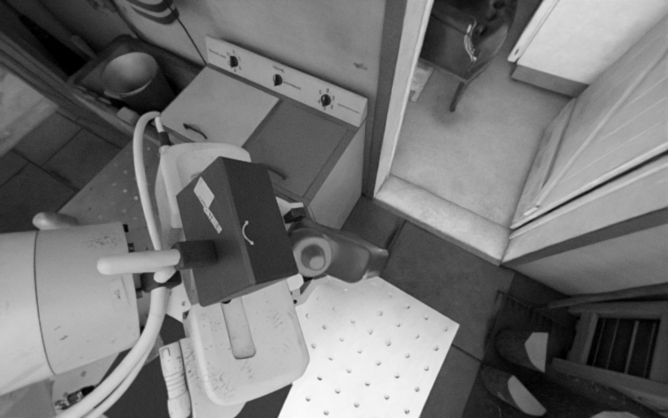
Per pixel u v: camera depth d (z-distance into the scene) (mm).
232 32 1092
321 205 1070
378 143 1190
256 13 940
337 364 654
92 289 137
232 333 186
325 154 972
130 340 155
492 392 1327
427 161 1833
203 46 1290
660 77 1024
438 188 1761
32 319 124
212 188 136
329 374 648
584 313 1351
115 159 910
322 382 643
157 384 663
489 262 1580
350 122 1020
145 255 107
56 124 2170
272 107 1066
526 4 2266
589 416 997
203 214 140
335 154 983
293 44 971
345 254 288
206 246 130
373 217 1723
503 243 1599
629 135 1013
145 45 1504
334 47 886
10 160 2075
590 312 1323
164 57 1472
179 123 1067
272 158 981
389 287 708
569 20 1572
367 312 690
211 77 1141
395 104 1049
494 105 1951
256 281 120
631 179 918
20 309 123
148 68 1540
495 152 1821
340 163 1029
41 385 197
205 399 173
